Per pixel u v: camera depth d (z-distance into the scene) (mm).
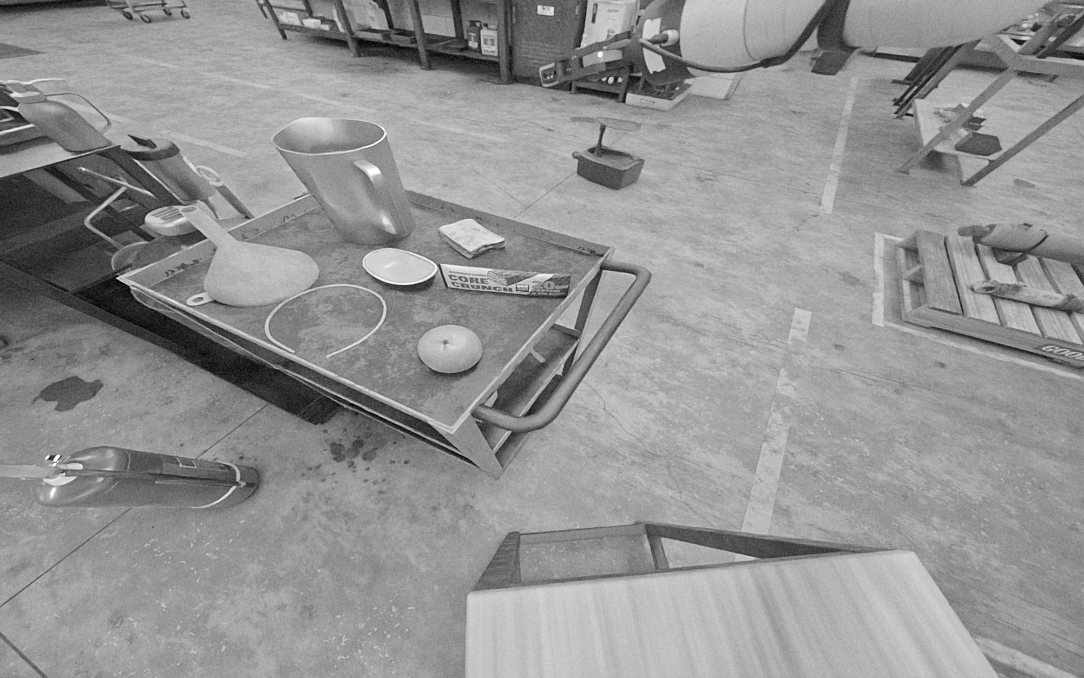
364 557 954
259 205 2045
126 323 959
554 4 3010
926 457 1196
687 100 3555
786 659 264
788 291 1722
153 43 4220
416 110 3109
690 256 1877
